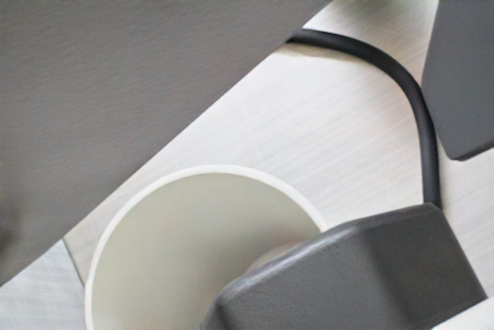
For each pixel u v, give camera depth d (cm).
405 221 16.6
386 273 15.7
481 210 38.5
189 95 5.5
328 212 40.2
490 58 13.0
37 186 6.3
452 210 38.9
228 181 31.0
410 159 39.6
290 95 41.4
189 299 36.5
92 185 6.9
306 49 41.5
